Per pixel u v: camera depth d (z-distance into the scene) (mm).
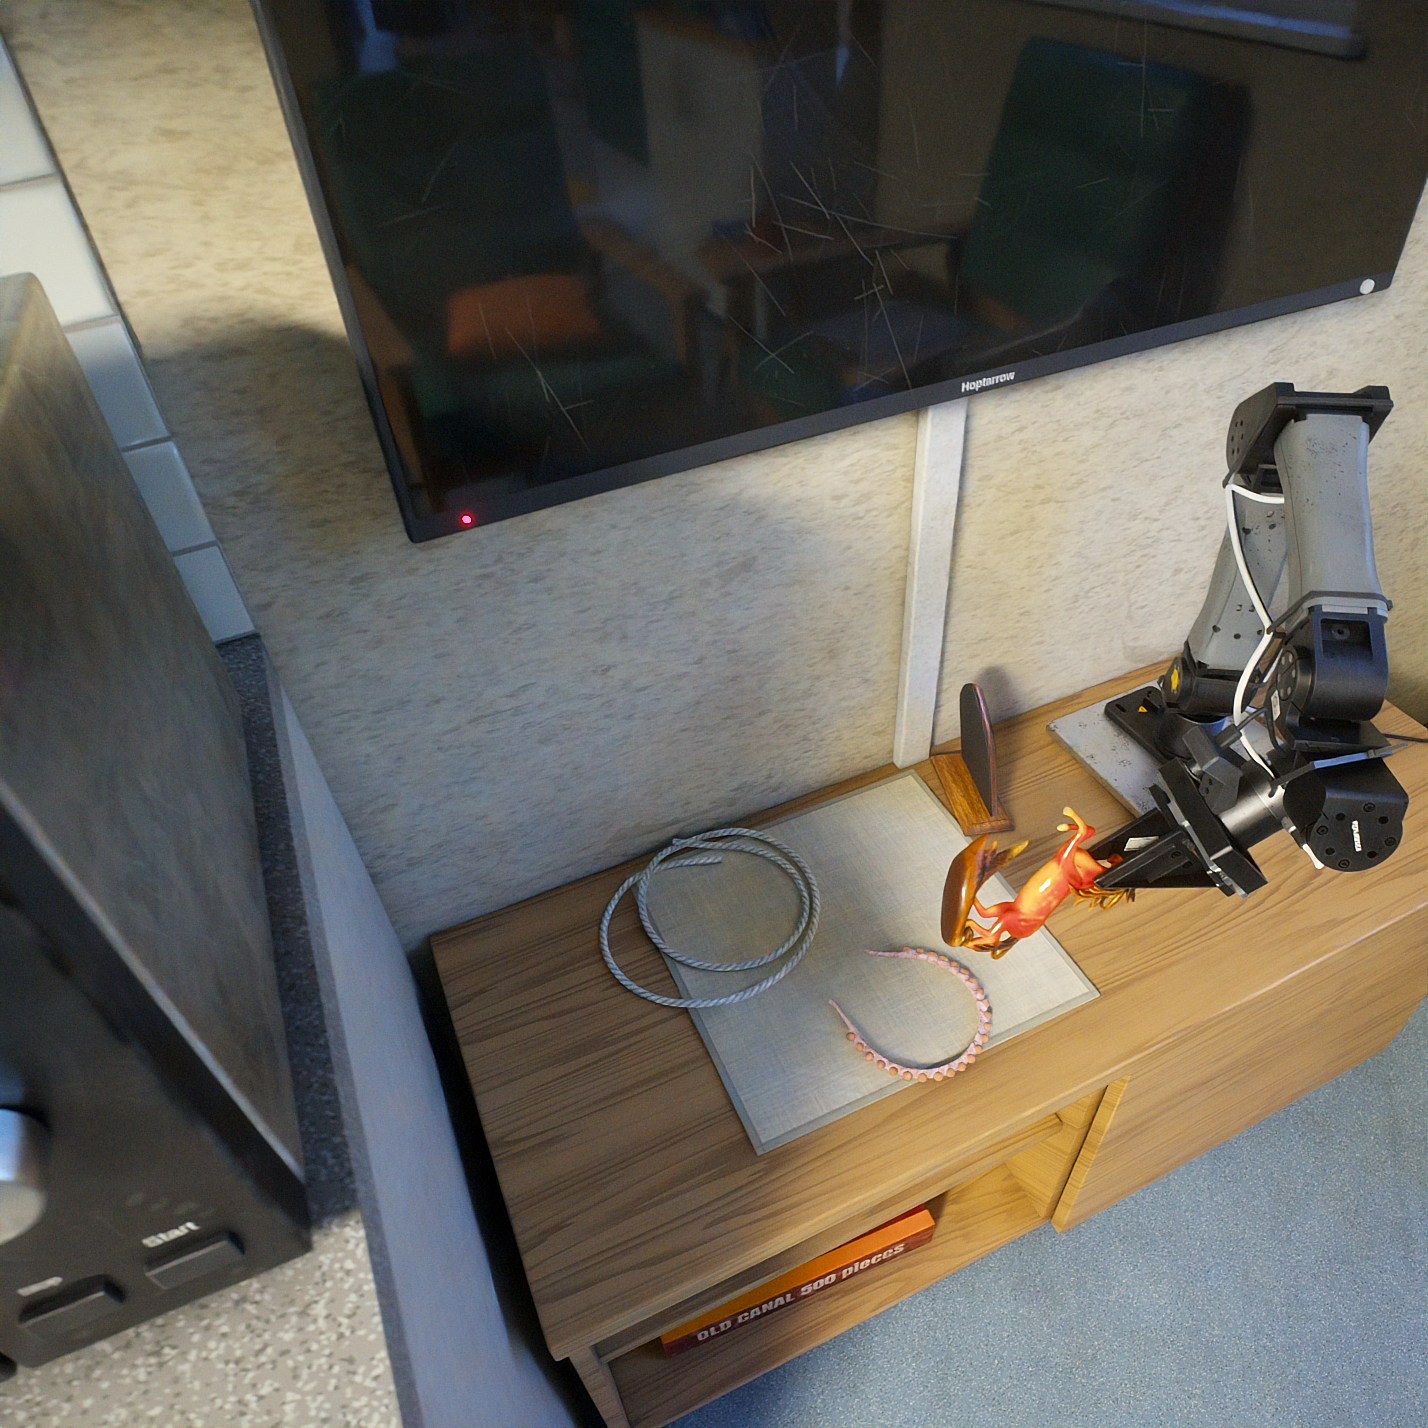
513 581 805
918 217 684
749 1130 838
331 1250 412
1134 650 1223
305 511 700
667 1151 832
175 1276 361
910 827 1074
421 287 581
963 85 640
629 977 959
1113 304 800
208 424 639
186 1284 374
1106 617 1159
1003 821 1062
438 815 920
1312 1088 1289
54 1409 371
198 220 570
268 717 666
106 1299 352
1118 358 927
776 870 1041
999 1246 1183
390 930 942
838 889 1019
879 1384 1141
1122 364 934
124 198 549
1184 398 995
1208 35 689
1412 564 1383
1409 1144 1302
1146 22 664
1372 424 785
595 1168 825
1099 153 711
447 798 913
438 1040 1032
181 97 532
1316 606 728
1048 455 965
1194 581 1189
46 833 276
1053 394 921
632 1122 852
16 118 504
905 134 645
